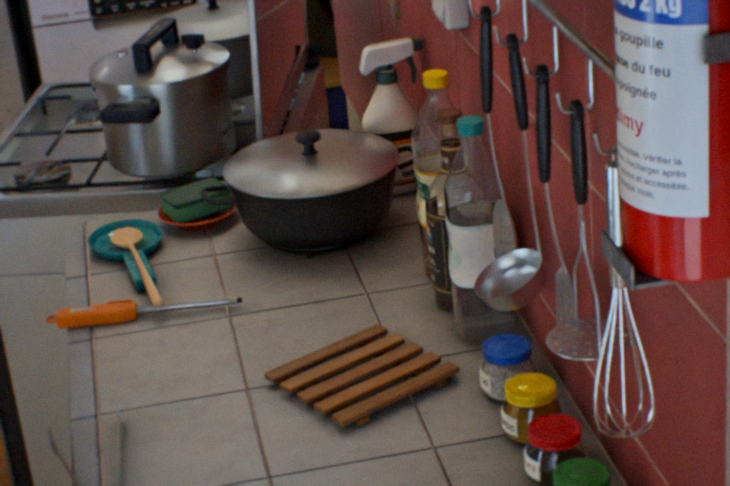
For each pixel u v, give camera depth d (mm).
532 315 2015
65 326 2169
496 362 1866
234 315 2165
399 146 2460
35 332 2768
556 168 1783
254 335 2104
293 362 1991
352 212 2258
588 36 1580
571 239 1768
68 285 2299
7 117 4306
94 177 2799
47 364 2793
